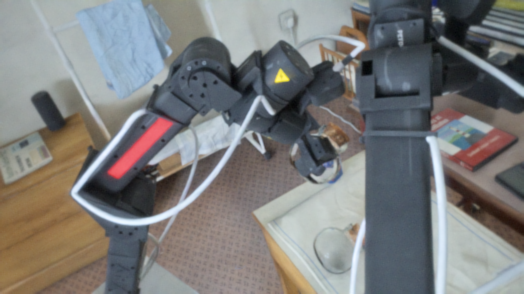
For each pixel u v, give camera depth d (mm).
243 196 2225
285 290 1184
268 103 569
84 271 2087
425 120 400
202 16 2348
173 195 2357
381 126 408
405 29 461
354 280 587
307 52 2728
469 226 891
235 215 2136
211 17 2130
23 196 1851
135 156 623
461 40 511
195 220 2174
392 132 399
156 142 610
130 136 603
